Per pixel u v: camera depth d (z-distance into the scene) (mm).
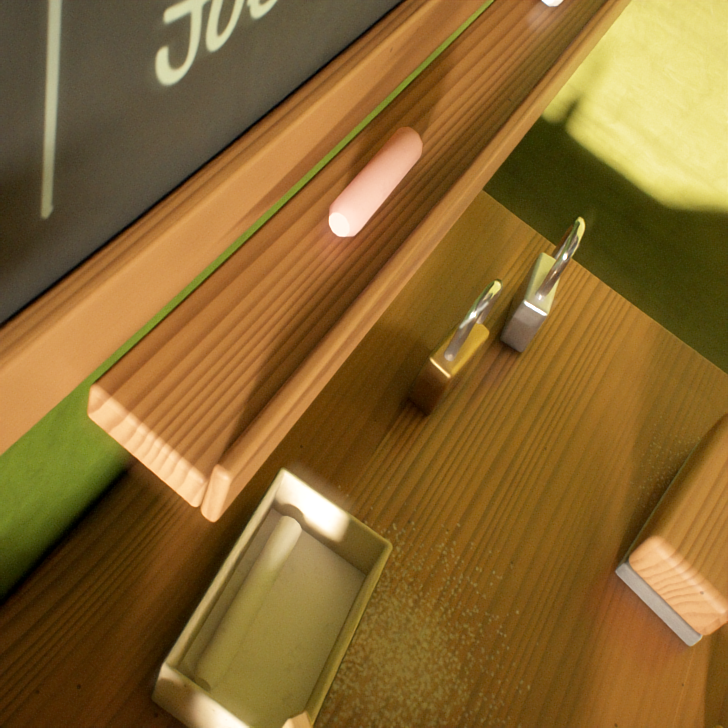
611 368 573
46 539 395
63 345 214
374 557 425
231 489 235
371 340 521
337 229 294
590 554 489
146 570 405
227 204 257
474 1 385
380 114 341
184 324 259
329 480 461
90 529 407
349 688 406
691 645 476
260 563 407
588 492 512
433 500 475
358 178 301
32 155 178
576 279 609
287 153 278
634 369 579
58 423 333
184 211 237
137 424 237
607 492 516
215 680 376
